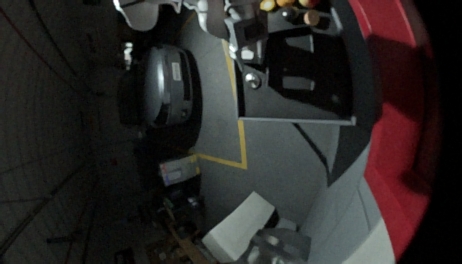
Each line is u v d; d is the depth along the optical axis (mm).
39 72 1194
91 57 4409
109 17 2685
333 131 573
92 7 1961
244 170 1456
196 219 2932
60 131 2218
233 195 1645
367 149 137
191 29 2045
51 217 837
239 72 488
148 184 6932
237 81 493
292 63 298
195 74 2122
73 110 3310
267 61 342
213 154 1964
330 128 636
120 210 4429
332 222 200
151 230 3316
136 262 1782
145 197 5878
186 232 3264
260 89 421
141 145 7048
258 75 417
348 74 163
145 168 6996
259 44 283
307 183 786
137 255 2057
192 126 2412
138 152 6480
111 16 2682
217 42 1566
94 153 5161
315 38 215
